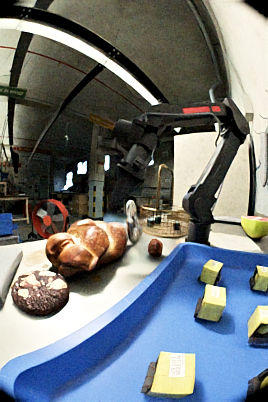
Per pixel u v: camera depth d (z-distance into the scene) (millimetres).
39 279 132
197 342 71
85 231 218
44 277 138
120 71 1246
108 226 288
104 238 218
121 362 58
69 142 6154
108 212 5573
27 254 213
